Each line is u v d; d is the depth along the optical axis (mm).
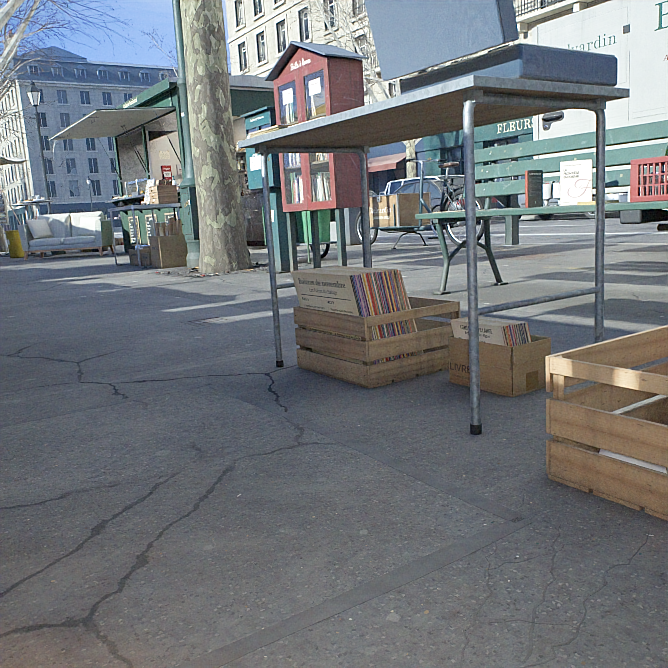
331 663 720
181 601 857
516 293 3564
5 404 1907
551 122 5035
